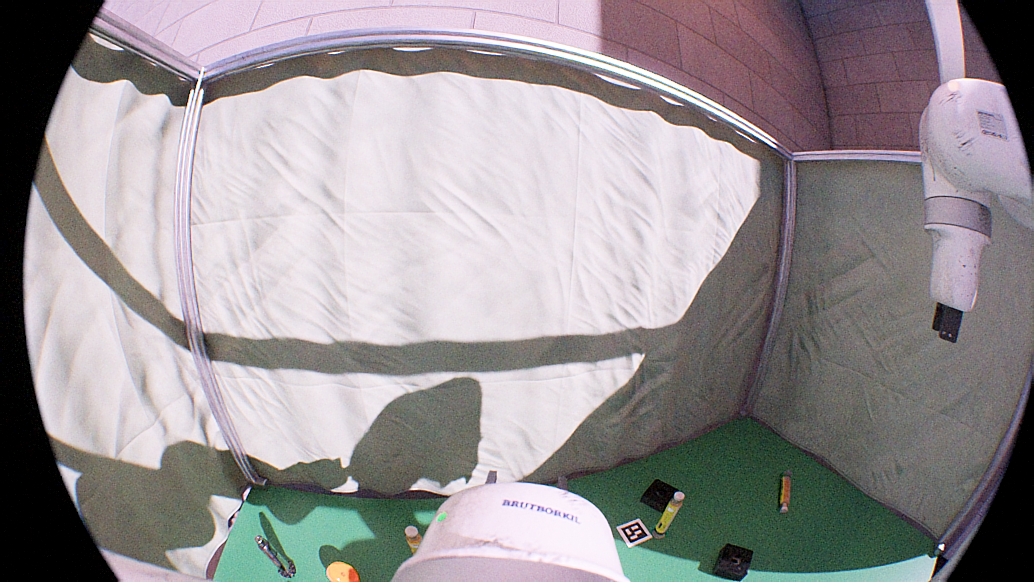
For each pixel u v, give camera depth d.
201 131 0.184
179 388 0.170
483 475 0.412
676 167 0.396
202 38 0.233
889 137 0.624
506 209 0.337
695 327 0.473
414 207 0.307
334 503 0.310
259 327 0.271
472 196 0.324
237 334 0.258
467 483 0.398
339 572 0.183
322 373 0.308
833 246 0.394
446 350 0.345
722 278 0.463
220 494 0.183
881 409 0.244
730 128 0.411
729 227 0.447
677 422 0.519
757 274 0.502
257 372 0.276
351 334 0.306
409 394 0.352
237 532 0.165
